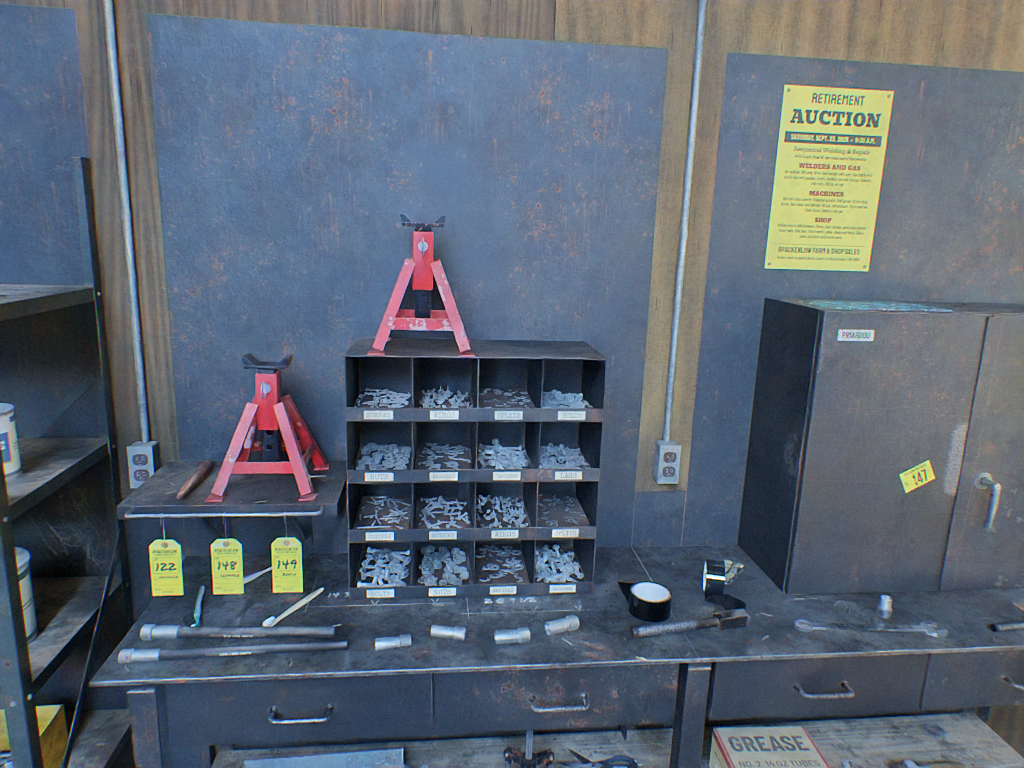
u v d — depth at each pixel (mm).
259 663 1325
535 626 1480
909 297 1805
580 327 1725
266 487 1537
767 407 1740
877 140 1702
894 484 1602
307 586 1611
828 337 1503
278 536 1756
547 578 1638
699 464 1843
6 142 1494
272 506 1448
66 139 1505
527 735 1648
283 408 1493
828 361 1516
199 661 1325
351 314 1655
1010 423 1601
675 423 1813
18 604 1273
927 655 1520
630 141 1639
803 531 1602
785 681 1494
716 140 1664
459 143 1598
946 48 1677
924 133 1714
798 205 1716
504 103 1589
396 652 1374
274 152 1558
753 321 1772
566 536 1579
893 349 1527
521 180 1631
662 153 1657
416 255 1499
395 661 1345
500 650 1392
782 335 1668
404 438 1733
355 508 1643
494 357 1472
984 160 1746
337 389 1691
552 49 1575
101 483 1677
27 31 1453
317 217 1598
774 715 1510
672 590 1650
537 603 1572
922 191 1746
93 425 1645
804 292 1770
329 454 1724
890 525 1625
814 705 1516
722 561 1621
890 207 1746
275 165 1564
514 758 1678
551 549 1817
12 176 1509
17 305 1268
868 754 1905
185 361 1636
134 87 1501
